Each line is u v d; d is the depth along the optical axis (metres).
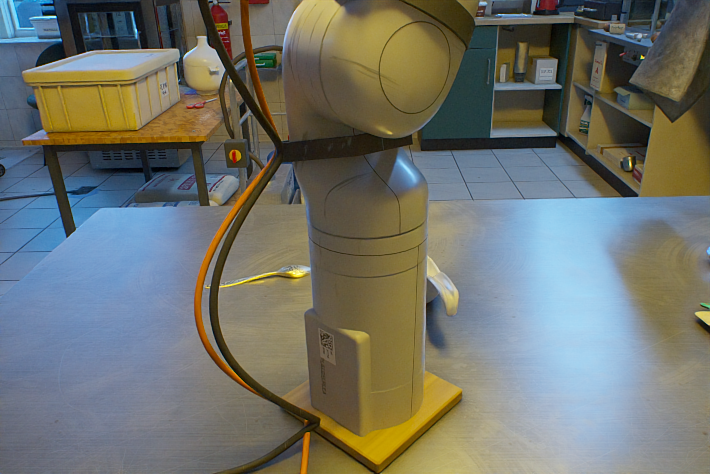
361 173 0.413
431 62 0.353
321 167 0.413
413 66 0.346
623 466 0.448
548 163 4.017
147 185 2.876
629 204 0.929
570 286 0.699
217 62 2.733
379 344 0.439
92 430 0.500
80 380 0.562
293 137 0.415
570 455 0.459
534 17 3.948
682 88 0.849
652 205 0.922
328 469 0.453
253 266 0.769
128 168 4.178
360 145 0.389
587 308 0.654
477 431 0.486
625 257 0.763
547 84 4.204
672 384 0.533
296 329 0.631
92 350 0.606
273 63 4.266
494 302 0.671
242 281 0.729
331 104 0.367
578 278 0.716
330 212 0.402
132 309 0.679
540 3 4.072
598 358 0.571
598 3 3.604
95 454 0.474
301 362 0.578
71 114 2.175
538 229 0.851
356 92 0.343
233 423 0.503
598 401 0.515
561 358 0.572
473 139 4.335
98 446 0.482
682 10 0.835
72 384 0.557
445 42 0.355
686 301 0.661
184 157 4.140
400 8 0.333
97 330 0.640
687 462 0.450
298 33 0.377
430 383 0.525
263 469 0.455
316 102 0.385
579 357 0.573
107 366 0.581
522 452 0.464
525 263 0.756
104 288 0.726
